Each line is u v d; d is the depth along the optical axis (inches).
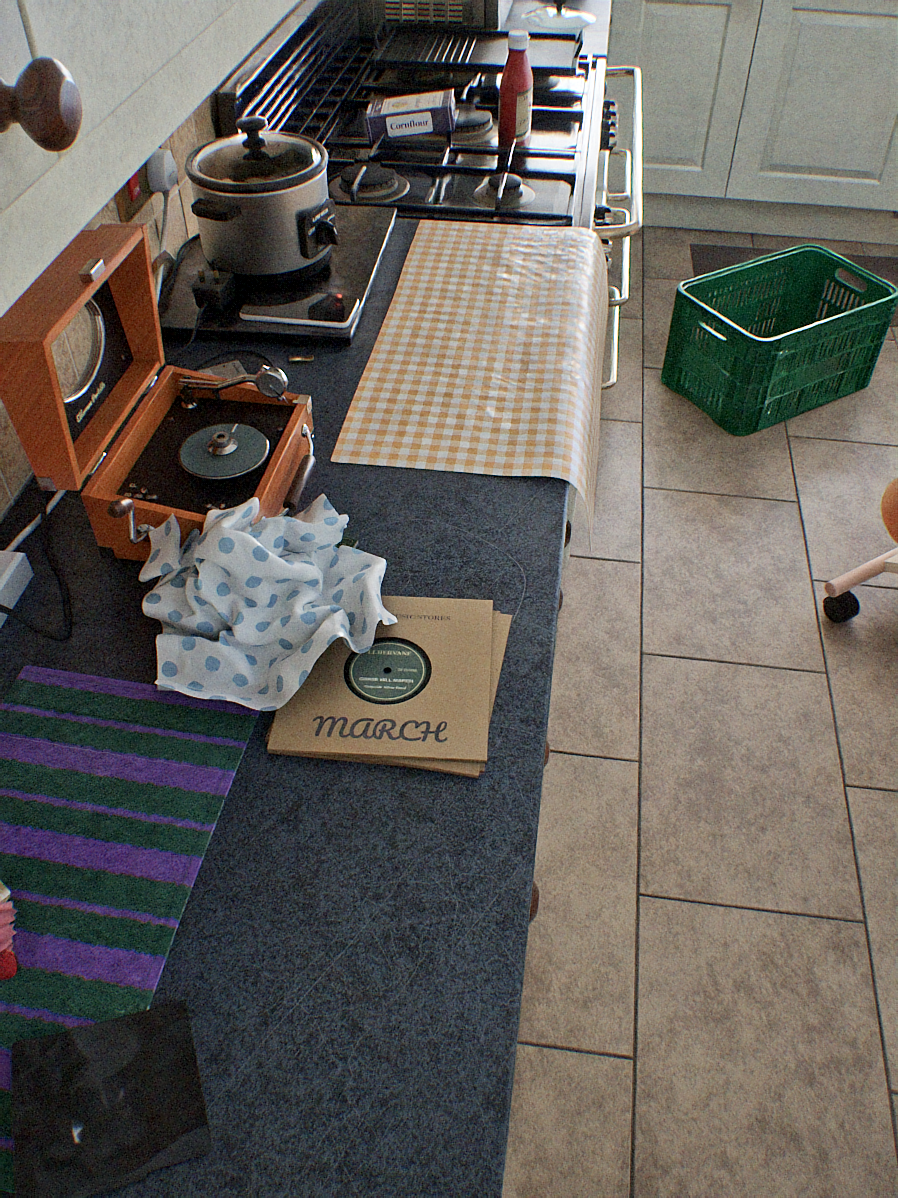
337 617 33.60
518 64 65.69
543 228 59.62
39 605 37.18
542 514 40.74
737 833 70.30
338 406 46.34
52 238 21.04
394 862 29.48
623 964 63.51
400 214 62.75
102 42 20.61
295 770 31.84
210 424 41.53
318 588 35.15
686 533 93.14
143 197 49.94
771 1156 55.20
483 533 39.93
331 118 73.18
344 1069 25.22
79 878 28.94
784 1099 57.41
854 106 121.68
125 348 41.22
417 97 69.47
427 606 36.29
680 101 124.70
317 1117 24.39
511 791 31.24
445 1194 23.13
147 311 40.14
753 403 101.55
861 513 95.14
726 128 126.20
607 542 92.29
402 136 68.68
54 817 30.42
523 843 29.91
